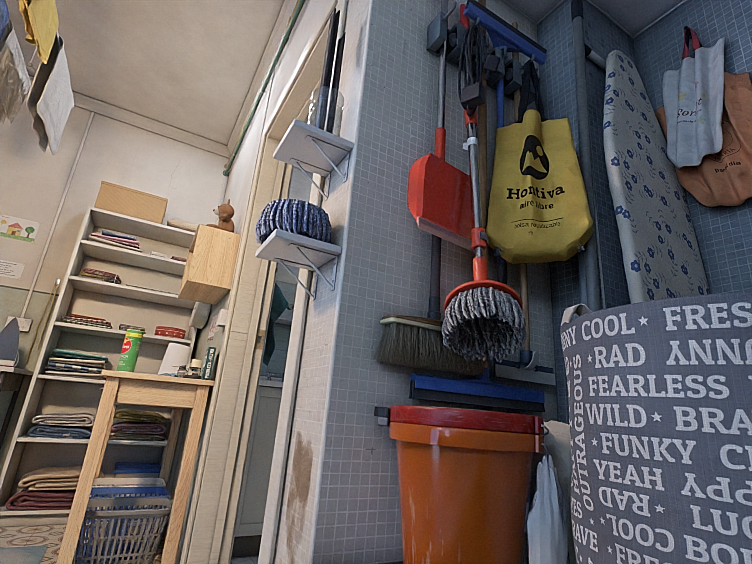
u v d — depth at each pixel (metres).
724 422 0.421
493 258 1.139
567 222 1.018
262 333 1.930
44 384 2.633
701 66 1.270
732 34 1.269
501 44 1.321
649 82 1.472
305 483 0.810
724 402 0.426
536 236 1.030
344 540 0.764
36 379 2.382
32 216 2.817
